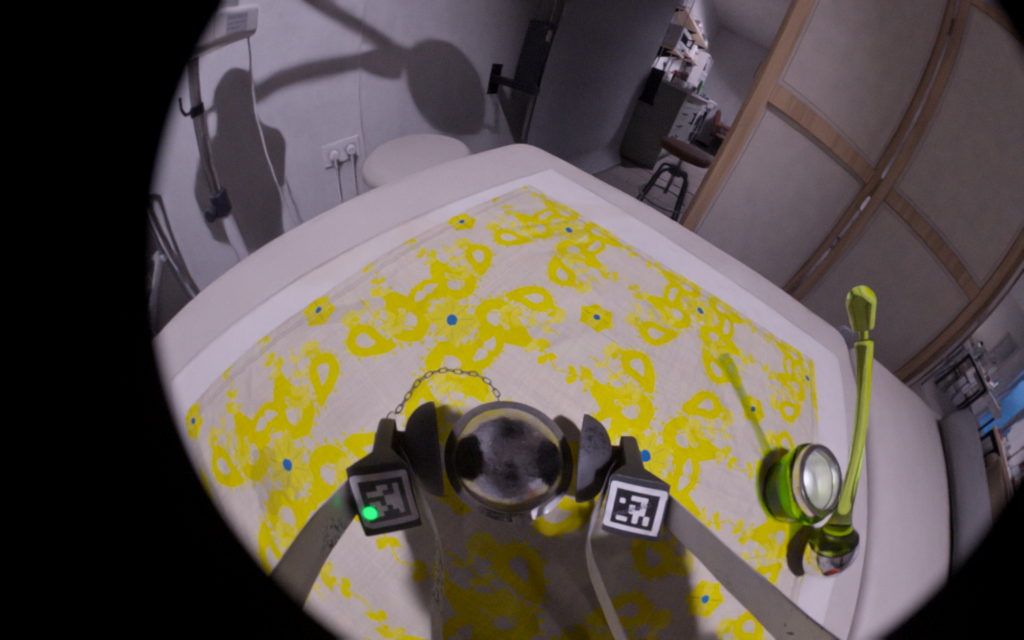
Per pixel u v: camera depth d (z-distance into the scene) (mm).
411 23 553
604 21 1105
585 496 76
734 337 238
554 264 232
